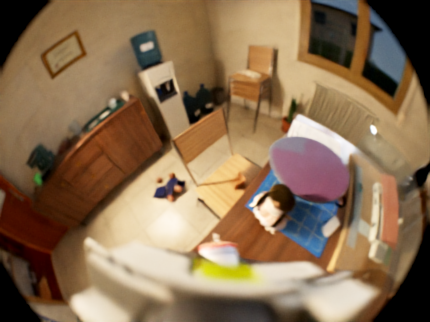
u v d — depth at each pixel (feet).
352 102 2.300
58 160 2.285
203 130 2.076
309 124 1.819
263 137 5.112
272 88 4.868
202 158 4.879
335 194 0.777
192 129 1.928
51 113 1.995
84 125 3.224
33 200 1.522
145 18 2.402
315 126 1.775
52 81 1.521
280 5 1.765
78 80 2.271
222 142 5.237
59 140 2.613
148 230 3.483
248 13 2.730
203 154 4.991
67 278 1.997
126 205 4.084
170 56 4.176
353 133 2.843
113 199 4.297
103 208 4.090
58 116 2.264
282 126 5.324
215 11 3.294
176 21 3.178
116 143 3.354
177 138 1.825
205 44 4.804
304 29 2.023
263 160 4.437
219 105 7.099
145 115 3.644
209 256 0.352
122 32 2.300
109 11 1.385
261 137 5.126
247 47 4.112
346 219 0.833
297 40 2.552
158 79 3.461
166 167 4.869
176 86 4.118
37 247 1.779
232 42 4.319
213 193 2.427
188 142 1.985
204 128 2.072
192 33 4.001
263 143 4.914
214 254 0.351
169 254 0.233
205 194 2.437
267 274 0.176
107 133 2.982
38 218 2.017
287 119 4.768
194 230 3.372
